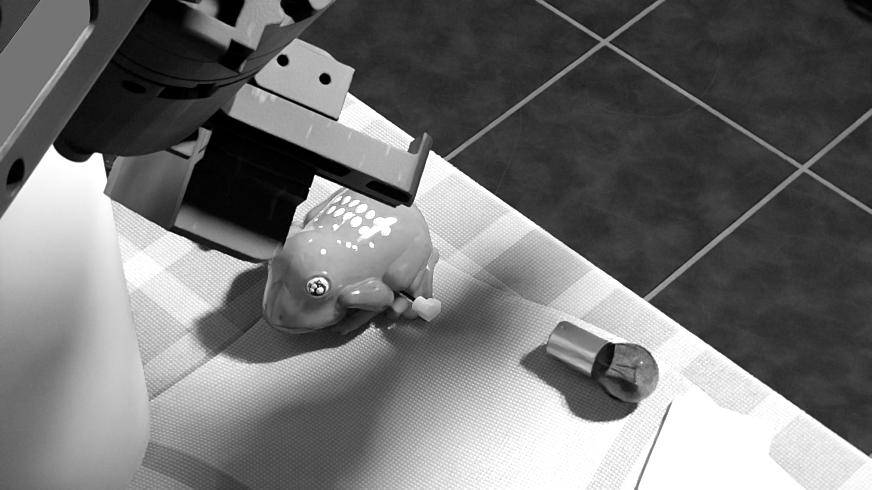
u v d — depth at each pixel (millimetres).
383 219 845
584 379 841
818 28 2268
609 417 829
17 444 740
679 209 2097
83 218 708
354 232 839
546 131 2165
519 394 836
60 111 340
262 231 564
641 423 827
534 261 882
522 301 865
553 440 822
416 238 851
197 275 875
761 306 2018
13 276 690
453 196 905
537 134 2162
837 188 2120
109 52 354
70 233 702
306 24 452
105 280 736
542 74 2219
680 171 2131
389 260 845
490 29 2263
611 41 2253
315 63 565
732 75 2221
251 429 822
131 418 785
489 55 2237
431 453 817
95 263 725
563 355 835
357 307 838
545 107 2188
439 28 2263
